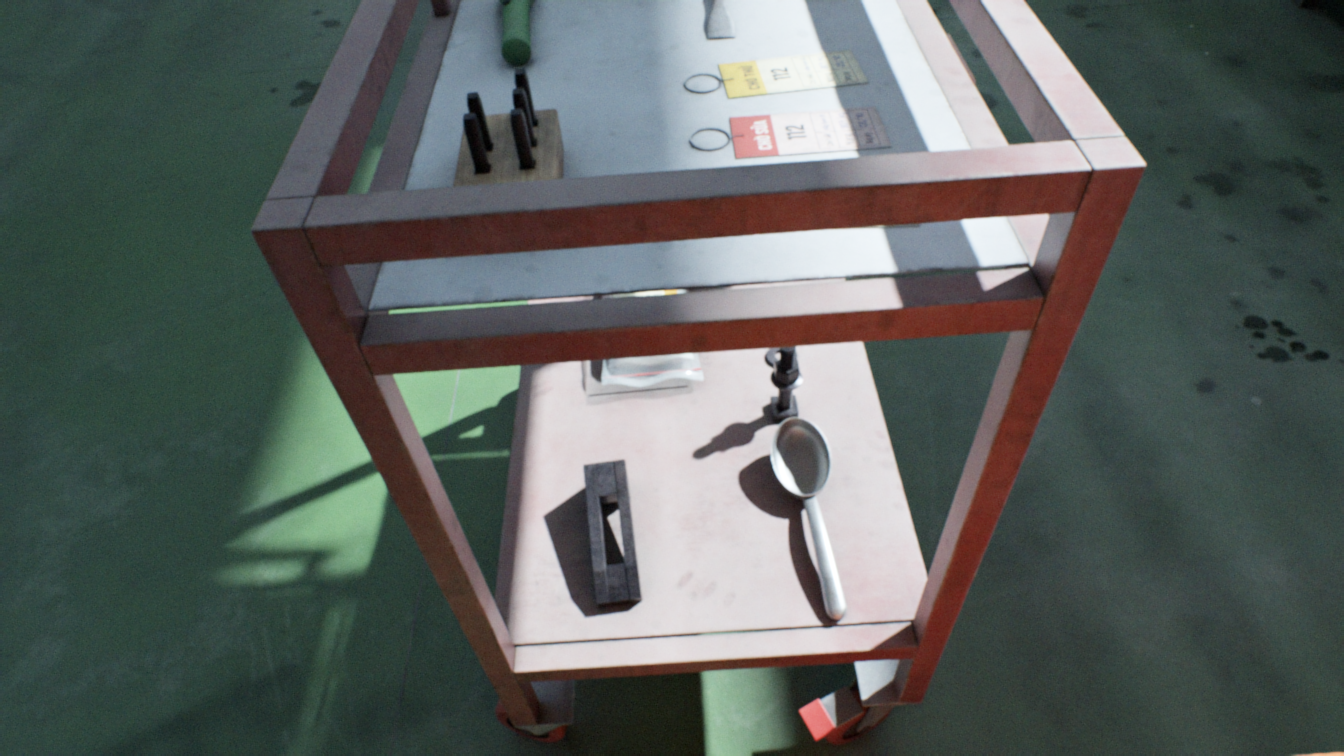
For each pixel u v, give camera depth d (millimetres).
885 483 1046
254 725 1193
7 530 1450
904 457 1437
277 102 2412
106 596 1349
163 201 2105
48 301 1865
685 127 686
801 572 970
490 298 558
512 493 1070
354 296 540
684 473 1075
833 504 1030
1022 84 544
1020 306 535
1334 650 1170
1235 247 1744
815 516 987
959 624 1229
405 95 756
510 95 739
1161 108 2110
